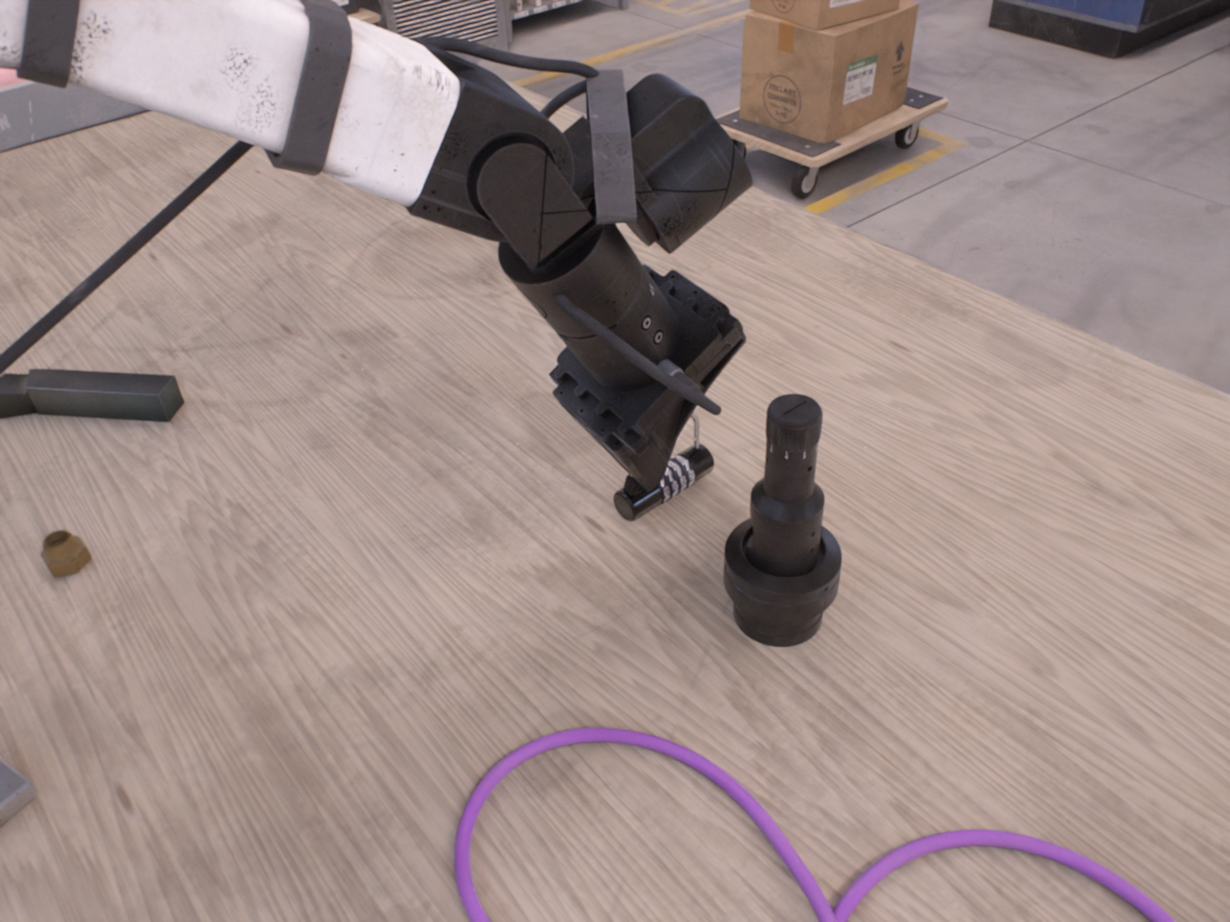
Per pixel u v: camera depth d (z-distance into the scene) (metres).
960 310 0.835
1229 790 0.494
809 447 0.500
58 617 0.612
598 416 0.572
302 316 0.868
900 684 0.550
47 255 0.973
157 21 0.355
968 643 0.570
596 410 0.567
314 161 0.401
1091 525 0.638
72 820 0.506
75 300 0.424
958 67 3.523
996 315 0.827
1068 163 2.901
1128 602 0.588
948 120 3.170
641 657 0.572
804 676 0.557
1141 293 2.353
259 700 0.559
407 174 0.415
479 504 0.675
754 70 2.765
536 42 3.900
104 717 0.554
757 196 1.009
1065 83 3.374
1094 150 2.962
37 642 0.597
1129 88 3.321
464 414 0.752
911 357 0.786
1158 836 0.477
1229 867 0.464
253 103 0.384
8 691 0.570
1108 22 3.491
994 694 0.543
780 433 0.496
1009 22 3.768
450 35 3.971
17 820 0.507
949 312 0.833
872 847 0.479
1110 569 0.608
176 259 0.956
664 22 4.029
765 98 2.782
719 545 0.637
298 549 0.649
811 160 2.659
